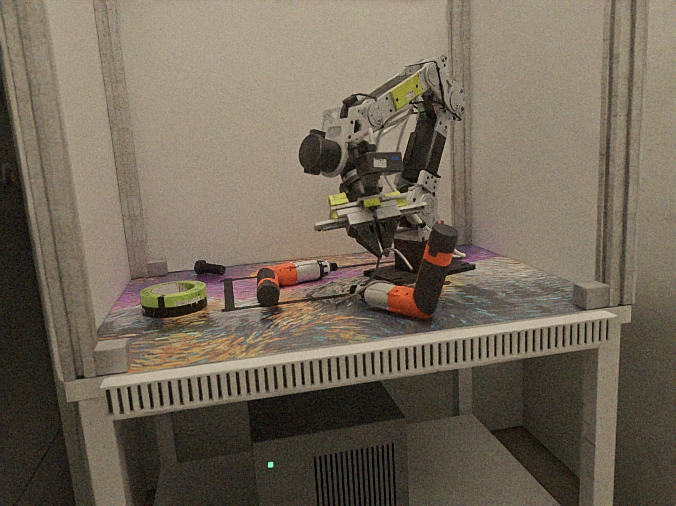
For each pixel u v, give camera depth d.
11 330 0.948
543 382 1.719
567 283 1.023
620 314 0.881
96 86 1.102
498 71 1.218
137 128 1.250
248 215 1.338
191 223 1.313
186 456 1.651
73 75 0.926
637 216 0.854
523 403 1.857
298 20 1.282
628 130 0.831
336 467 1.023
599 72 0.902
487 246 1.353
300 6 1.277
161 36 1.226
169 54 1.236
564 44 0.984
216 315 0.956
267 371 0.740
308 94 1.317
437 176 1.131
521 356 0.819
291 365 0.748
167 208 1.295
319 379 0.758
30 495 0.959
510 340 0.815
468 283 1.063
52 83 0.658
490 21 1.231
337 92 1.331
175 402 0.720
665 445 1.238
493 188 1.294
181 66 1.246
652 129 1.185
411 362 0.783
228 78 1.272
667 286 1.187
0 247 0.937
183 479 1.292
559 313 0.860
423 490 1.199
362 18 1.312
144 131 1.254
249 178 1.323
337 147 0.951
